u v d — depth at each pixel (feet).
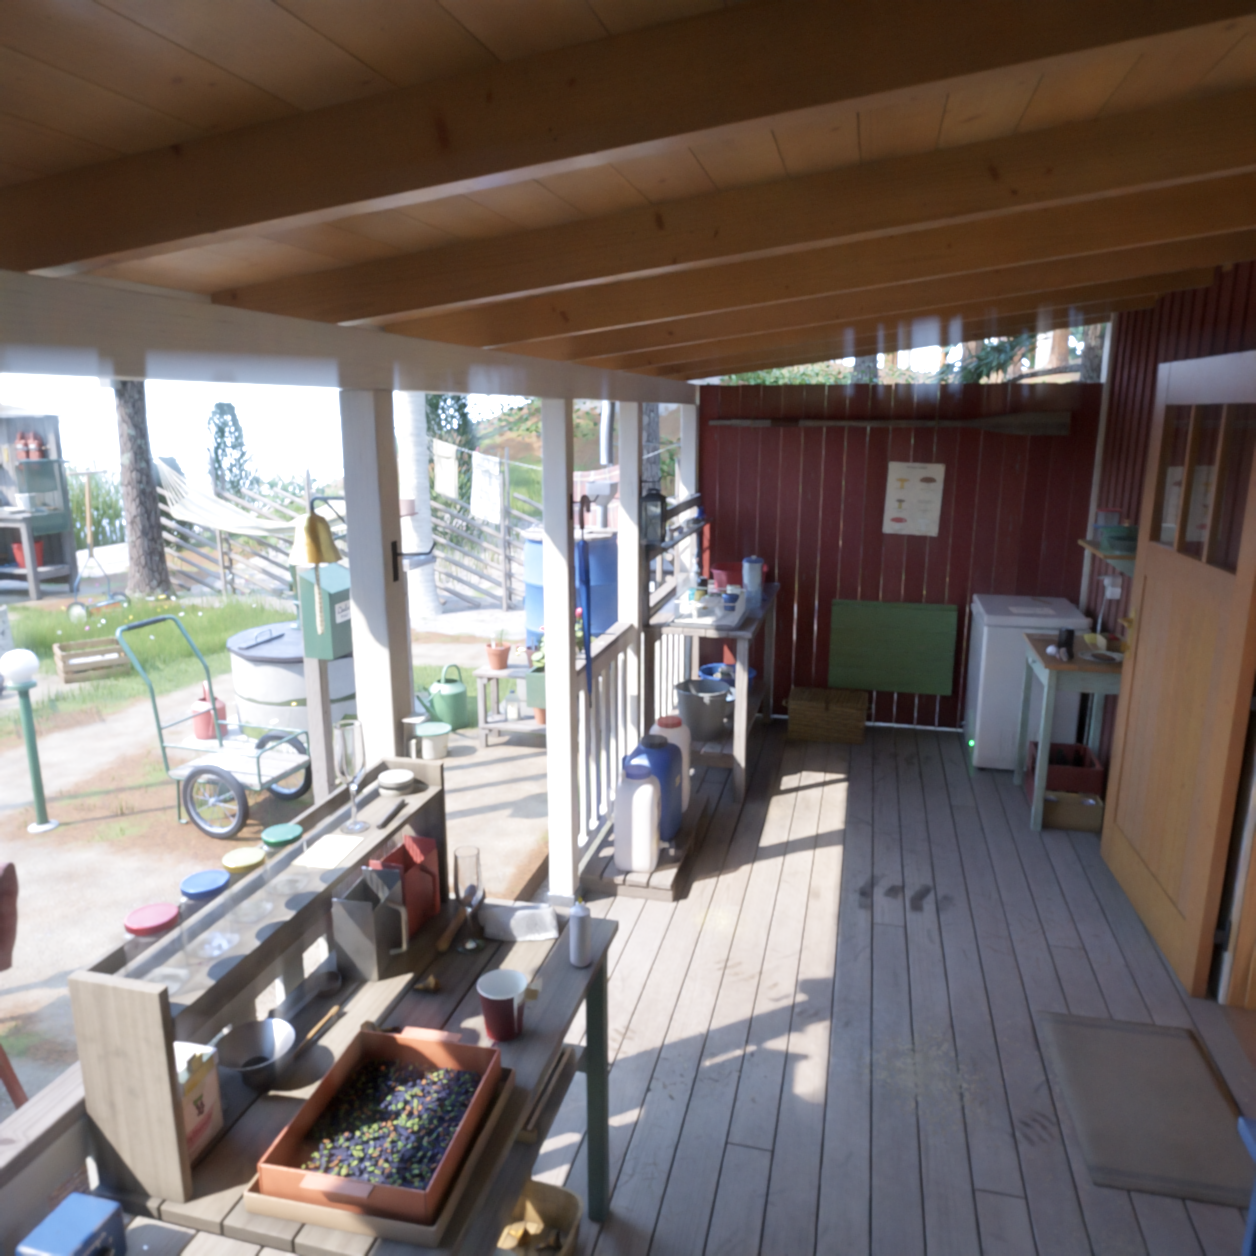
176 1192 4.335
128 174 3.855
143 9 2.722
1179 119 4.998
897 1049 9.141
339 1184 4.156
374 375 6.469
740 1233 7.090
